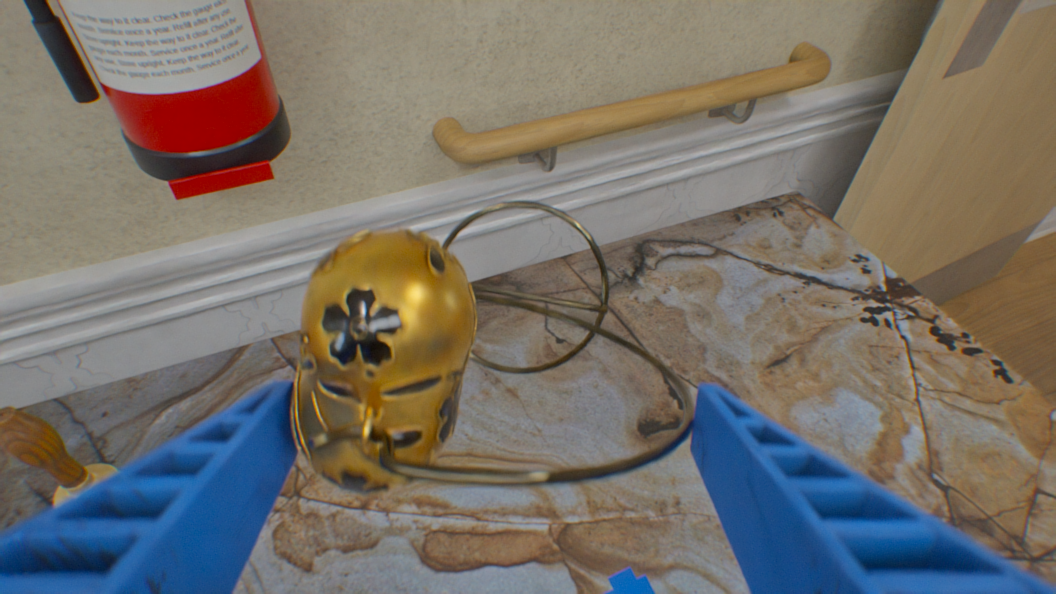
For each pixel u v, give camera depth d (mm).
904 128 1055
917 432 580
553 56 858
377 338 99
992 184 1424
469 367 619
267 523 505
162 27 492
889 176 1142
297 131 776
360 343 99
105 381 910
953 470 554
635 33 889
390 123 822
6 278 750
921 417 591
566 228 1106
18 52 606
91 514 84
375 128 818
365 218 875
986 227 1608
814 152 1267
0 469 533
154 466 93
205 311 899
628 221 1166
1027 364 1747
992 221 1600
